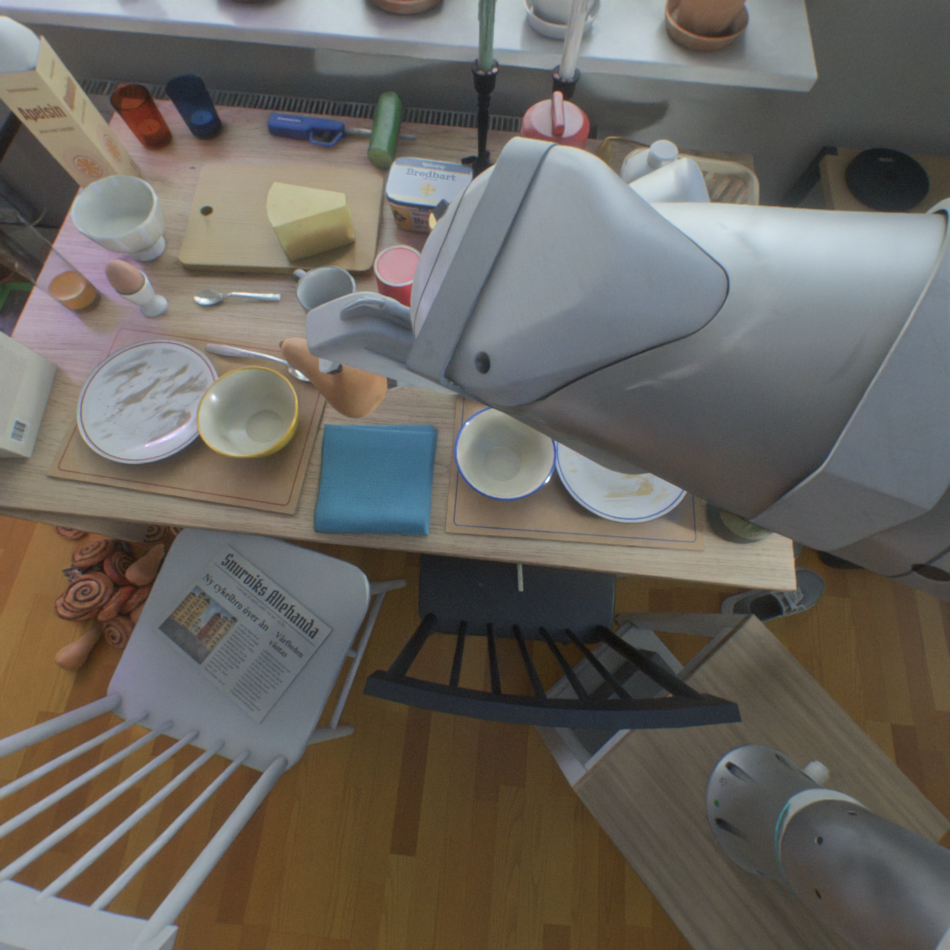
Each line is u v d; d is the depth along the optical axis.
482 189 0.179
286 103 1.000
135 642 0.842
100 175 0.732
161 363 0.671
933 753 1.209
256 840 1.131
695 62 0.733
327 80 1.005
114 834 0.566
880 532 0.118
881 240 0.115
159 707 0.811
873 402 0.102
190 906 1.091
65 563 1.320
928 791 1.183
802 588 1.265
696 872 0.602
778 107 0.964
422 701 0.482
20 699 1.215
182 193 0.782
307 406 0.665
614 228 0.142
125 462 0.615
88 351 0.690
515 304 0.159
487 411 0.604
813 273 0.118
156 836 1.131
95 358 0.687
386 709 1.221
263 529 0.615
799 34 0.757
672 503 0.611
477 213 0.170
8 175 1.344
